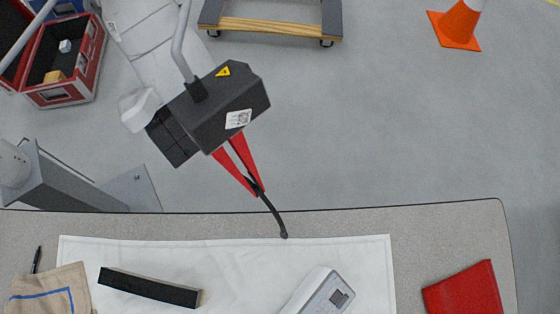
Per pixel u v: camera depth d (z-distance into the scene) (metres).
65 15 1.466
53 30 1.439
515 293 0.458
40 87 1.233
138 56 0.247
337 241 0.496
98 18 1.454
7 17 1.161
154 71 0.255
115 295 0.452
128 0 0.214
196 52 0.265
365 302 0.460
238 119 0.225
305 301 0.396
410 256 0.488
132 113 0.245
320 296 0.404
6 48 1.173
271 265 0.481
